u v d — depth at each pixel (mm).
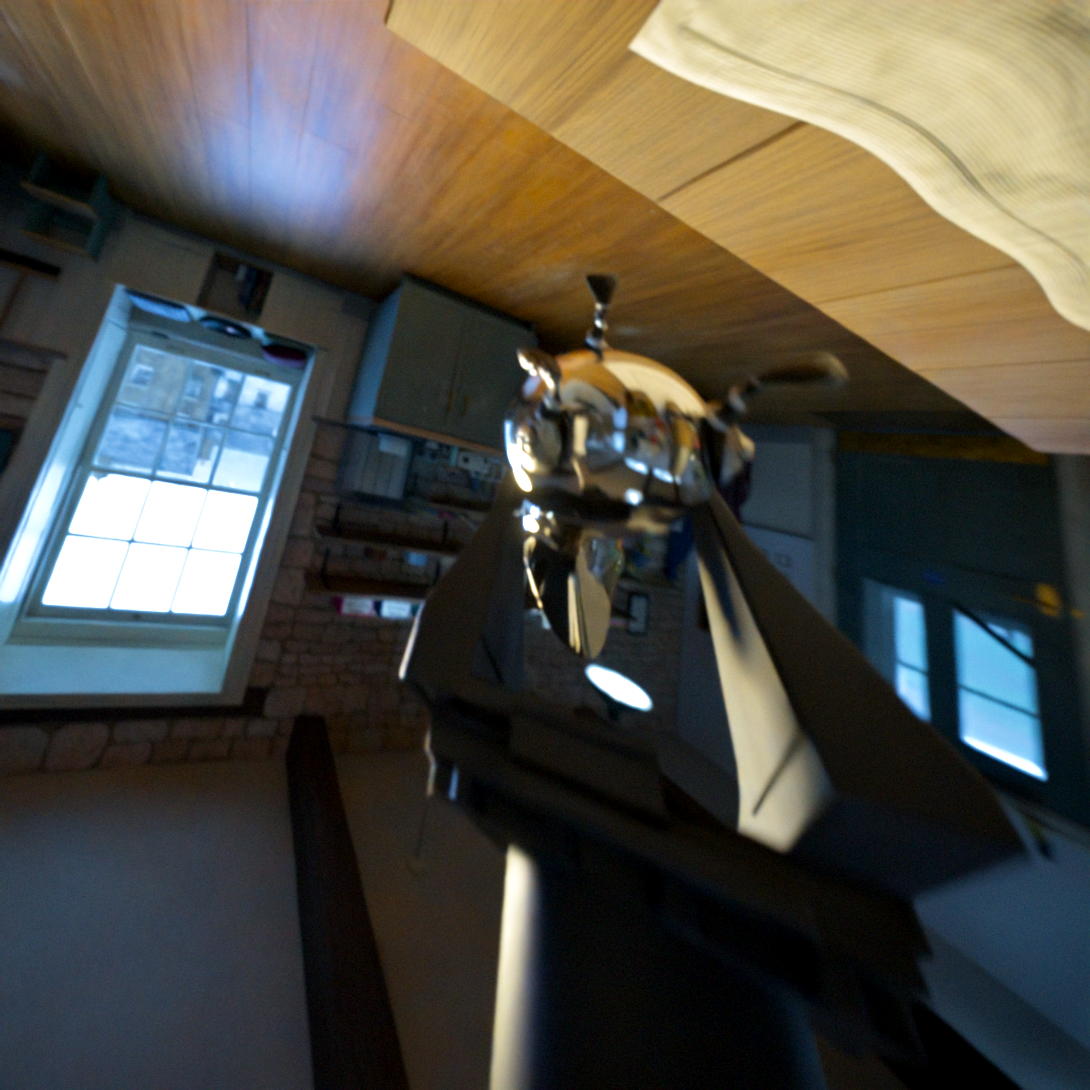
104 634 2147
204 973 1267
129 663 2049
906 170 162
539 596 144
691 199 205
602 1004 65
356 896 1399
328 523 2370
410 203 1466
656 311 1833
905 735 65
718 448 93
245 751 2076
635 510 96
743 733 99
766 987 66
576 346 132
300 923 1444
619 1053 61
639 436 94
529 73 161
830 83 138
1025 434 401
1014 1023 1691
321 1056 1108
